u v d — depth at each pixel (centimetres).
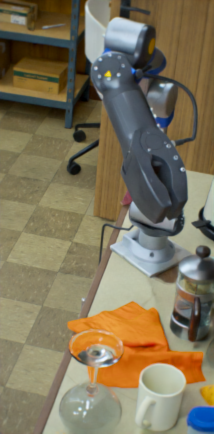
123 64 117.8
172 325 153.7
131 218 171.8
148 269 170.9
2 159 391.2
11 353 273.9
